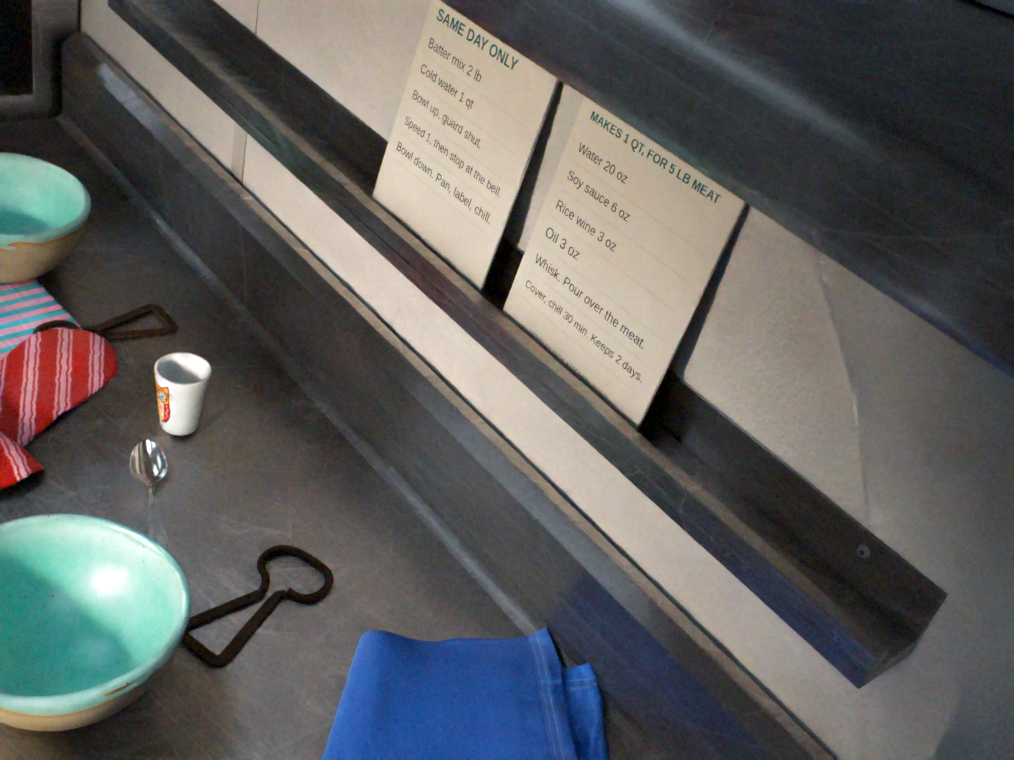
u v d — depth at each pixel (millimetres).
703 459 732
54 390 964
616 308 730
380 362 948
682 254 688
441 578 893
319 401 1031
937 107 277
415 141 850
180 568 748
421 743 754
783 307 661
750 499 709
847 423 646
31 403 940
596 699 816
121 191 1248
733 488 718
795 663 719
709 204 670
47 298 1064
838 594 660
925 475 616
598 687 822
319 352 1020
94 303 1077
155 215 1214
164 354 1039
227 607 820
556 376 750
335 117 960
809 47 293
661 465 696
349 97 945
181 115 1185
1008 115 284
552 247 763
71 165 1269
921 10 350
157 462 919
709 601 764
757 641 739
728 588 748
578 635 830
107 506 876
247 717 755
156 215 1213
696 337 717
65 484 885
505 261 835
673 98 297
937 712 646
